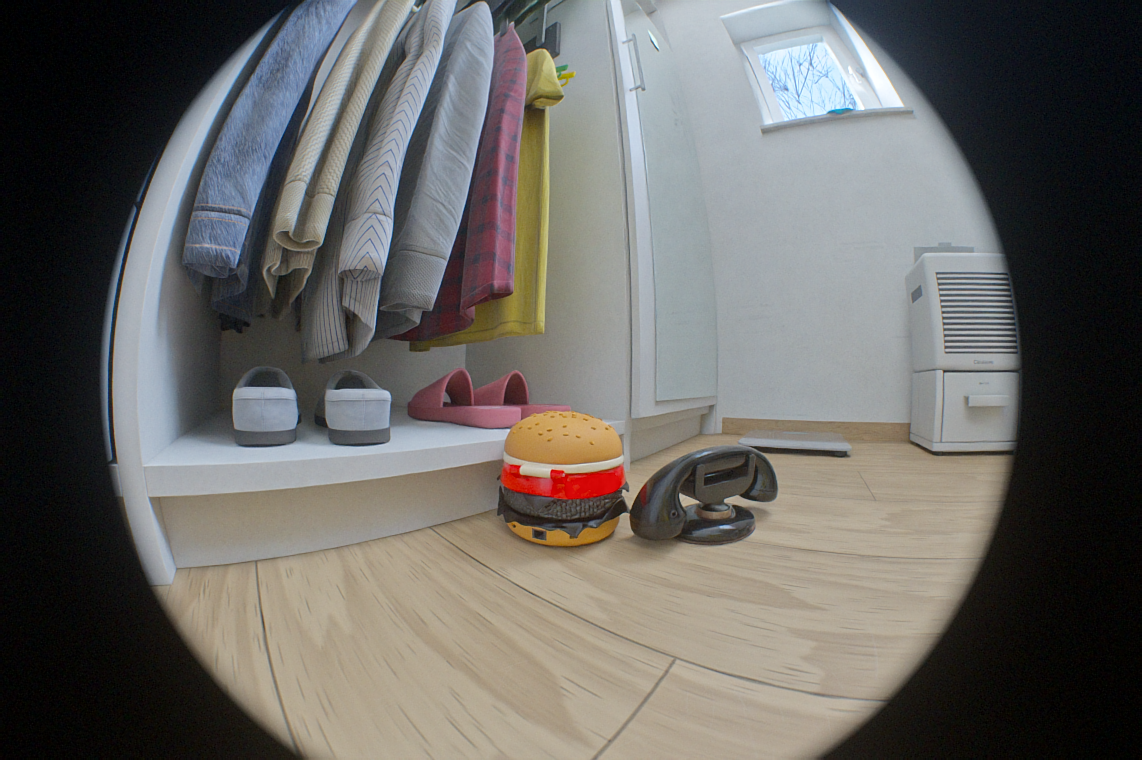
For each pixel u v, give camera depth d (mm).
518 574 255
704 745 82
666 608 201
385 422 316
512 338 818
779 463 603
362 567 230
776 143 888
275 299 478
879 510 291
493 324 545
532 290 502
